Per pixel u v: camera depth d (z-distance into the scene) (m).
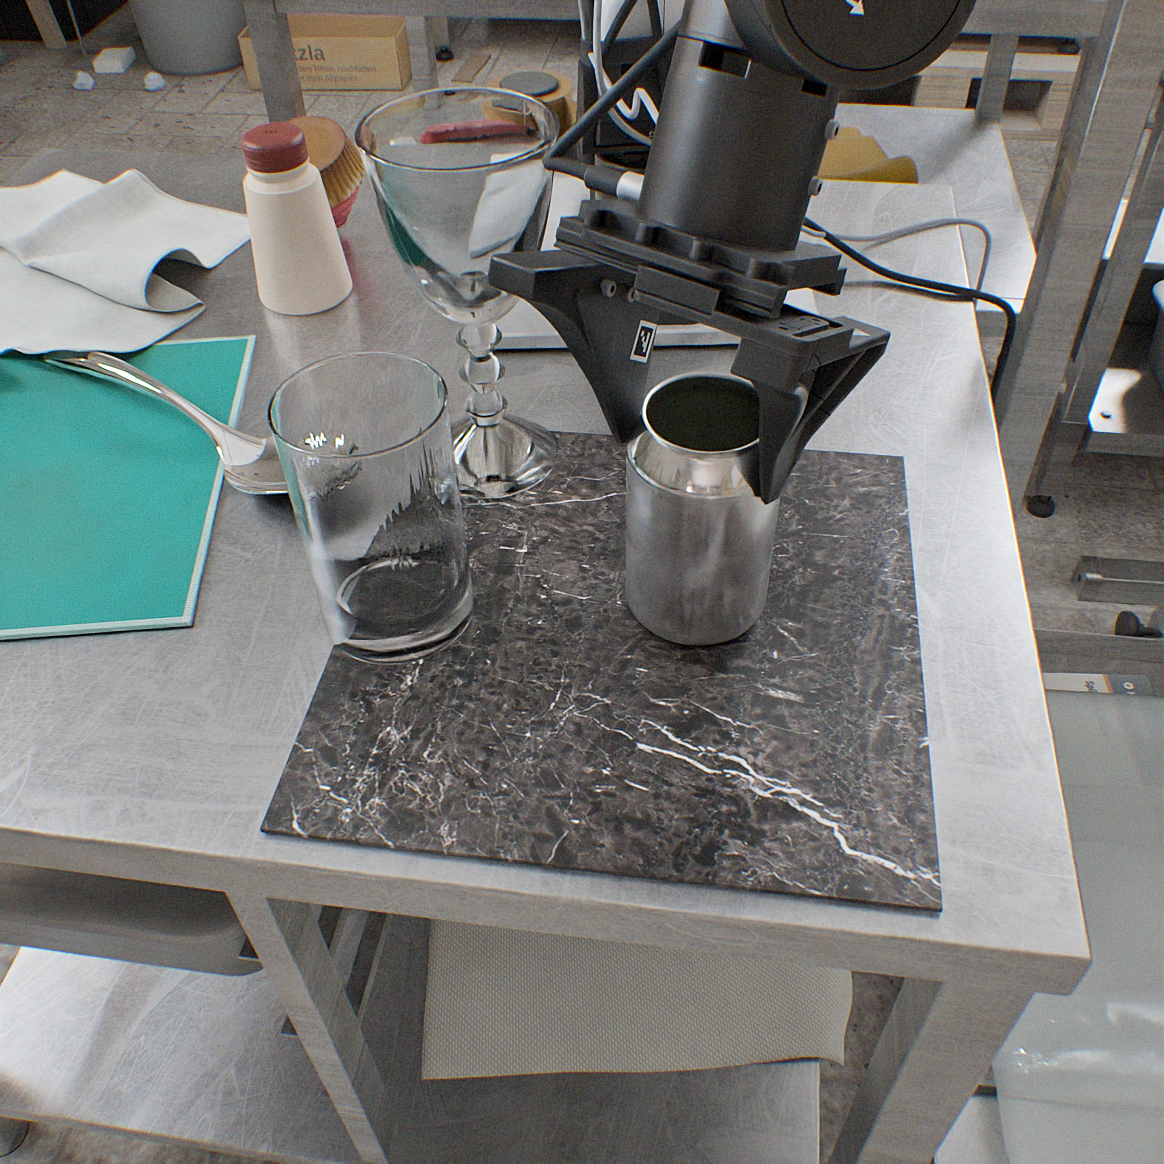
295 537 0.578
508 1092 0.834
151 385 0.635
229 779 0.473
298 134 0.670
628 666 0.508
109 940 0.657
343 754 0.477
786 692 0.495
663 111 0.364
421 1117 0.823
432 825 0.451
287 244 0.695
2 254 0.793
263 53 1.053
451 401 0.658
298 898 0.461
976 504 0.584
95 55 2.778
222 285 0.757
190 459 0.621
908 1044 0.531
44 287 0.758
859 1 0.274
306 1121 0.822
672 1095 0.830
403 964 0.907
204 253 0.786
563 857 0.439
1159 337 1.414
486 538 0.571
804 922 0.421
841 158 1.374
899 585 0.540
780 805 0.454
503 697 0.497
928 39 0.279
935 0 0.275
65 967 0.911
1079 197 0.828
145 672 0.516
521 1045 0.857
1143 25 0.739
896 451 0.616
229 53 2.661
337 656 0.516
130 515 0.589
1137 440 1.360
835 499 0.586
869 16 0.276
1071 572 1.413
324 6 1.016
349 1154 0.805
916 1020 0.518
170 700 0.504
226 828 0.456
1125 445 1.367
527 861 0.438
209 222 0.818
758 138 0.348
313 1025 0.627
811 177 0.366
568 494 0.594
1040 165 2.228
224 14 2.601
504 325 0.688
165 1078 0.846
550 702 0.494
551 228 0.775
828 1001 0.875
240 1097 0.835
